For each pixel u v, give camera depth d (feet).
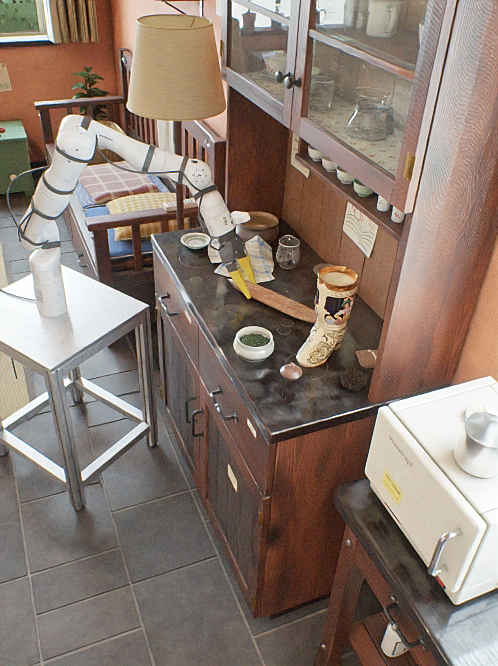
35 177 14.992
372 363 5.055
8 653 5.882
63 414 6.294
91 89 13.667
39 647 5.950
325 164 5.585
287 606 6.083
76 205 10.740
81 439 8.145
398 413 3.844
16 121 14.094
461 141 3.592
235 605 6.366
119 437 8.200
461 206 3.889
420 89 3.372
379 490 4.088
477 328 4.601
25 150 13.484
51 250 6.233
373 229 5.483
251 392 4.779
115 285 9.171
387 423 3.819
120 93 14.556
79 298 6.870
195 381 6.248
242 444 5.141
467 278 4.306
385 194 3.882
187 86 6.596
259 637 6.105
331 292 4.748
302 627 6.203
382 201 4.959
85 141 4.916
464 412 3.871
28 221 5.721
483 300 4.480
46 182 5.307
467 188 3.821
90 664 5.832
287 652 5.996
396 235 4.697
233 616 6.270
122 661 5.867
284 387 4.841
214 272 6.204
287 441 4.576
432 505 3.530
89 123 4.984
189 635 6.094
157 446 8.097
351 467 5.103
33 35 13.869
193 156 9.706
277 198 7.070
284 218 7.193
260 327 5.192
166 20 7.004
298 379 4.925
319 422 4.562
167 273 6.450
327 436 4.731
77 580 6.522
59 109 14.568
